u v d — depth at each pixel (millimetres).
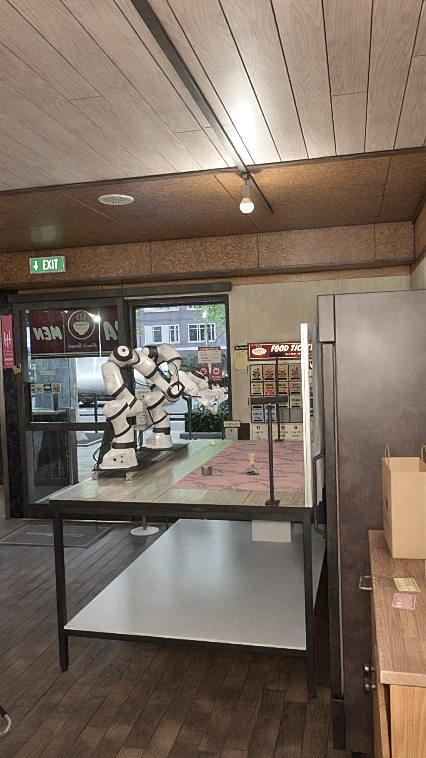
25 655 3101
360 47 1869
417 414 2087
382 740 1267
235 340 5188
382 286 4886
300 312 5048
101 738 2410
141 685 2782
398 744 1198
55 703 2663
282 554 3828
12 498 5771
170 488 3025
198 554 3881
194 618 2951
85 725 2498
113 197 3507
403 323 2080
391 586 1613
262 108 2311
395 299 2081
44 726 2501
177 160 2897
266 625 2850
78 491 3030
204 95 2176
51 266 5113
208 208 3884
